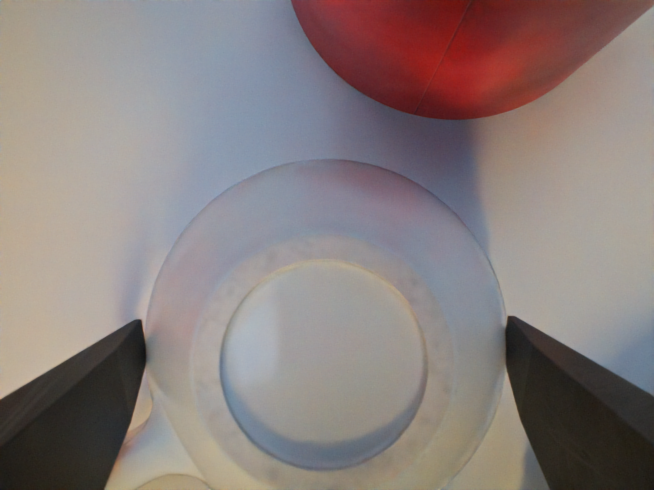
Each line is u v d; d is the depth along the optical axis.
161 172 0.165
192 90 0.166
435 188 0.164
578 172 0.165
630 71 0.166
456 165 0.165
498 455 0.160
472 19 0.102
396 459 0.100
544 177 0.165
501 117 0.166
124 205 0.164
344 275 0.104
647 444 0.079
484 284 0.119
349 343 0.103
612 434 0.086
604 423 0.088
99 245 0.164
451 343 0.101
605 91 0.166
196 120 0.166
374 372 0.103
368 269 0.102
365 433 0.102
